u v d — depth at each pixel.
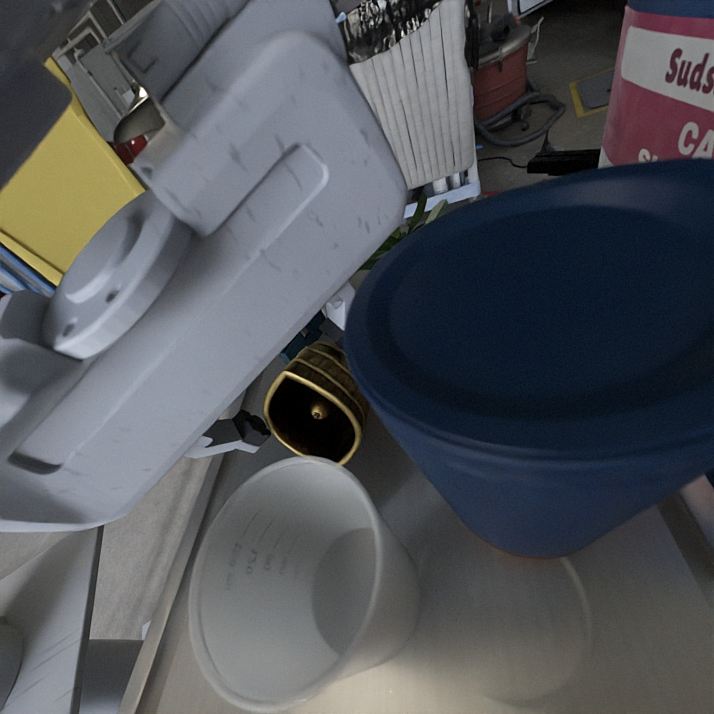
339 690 0.135
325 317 0.311
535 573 0.134
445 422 0.054
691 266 0.057
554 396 0.052
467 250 0.084
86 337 0.084
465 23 0.926
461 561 0.147
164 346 0.111
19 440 0.099
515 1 2.731
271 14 0.087
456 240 0.089
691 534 0.121
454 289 0.077
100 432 0.113
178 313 0.107
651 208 0.068
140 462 0.130
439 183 1.473
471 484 0.062
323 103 0.094
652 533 0.128
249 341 0.127
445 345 0.067
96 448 0.116
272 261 0.113
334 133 0.100
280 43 0.082
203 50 0.087
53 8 0.061
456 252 0.086
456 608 0.137
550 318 0.061
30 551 1.313
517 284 0.070
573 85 2.140
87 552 0.506
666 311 0.053
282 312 0.128
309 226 0.114
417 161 1.254
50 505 0.117
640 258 0.062
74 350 0.089
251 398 0.275
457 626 0.133
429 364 0.065
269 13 0.087
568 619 0.122
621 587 0.122
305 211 0.110
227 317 0.116
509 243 0.080
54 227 1.738
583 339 0.056
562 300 0.063
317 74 0.089
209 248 0.101
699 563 0.117
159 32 0.077
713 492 0.123
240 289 0.113
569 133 1.763
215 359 0.123
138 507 1.235
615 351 0.052
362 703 0.130
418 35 0.972
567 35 2.867
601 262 0.065
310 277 0.126
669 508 0.130
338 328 0.172
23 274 2.738
